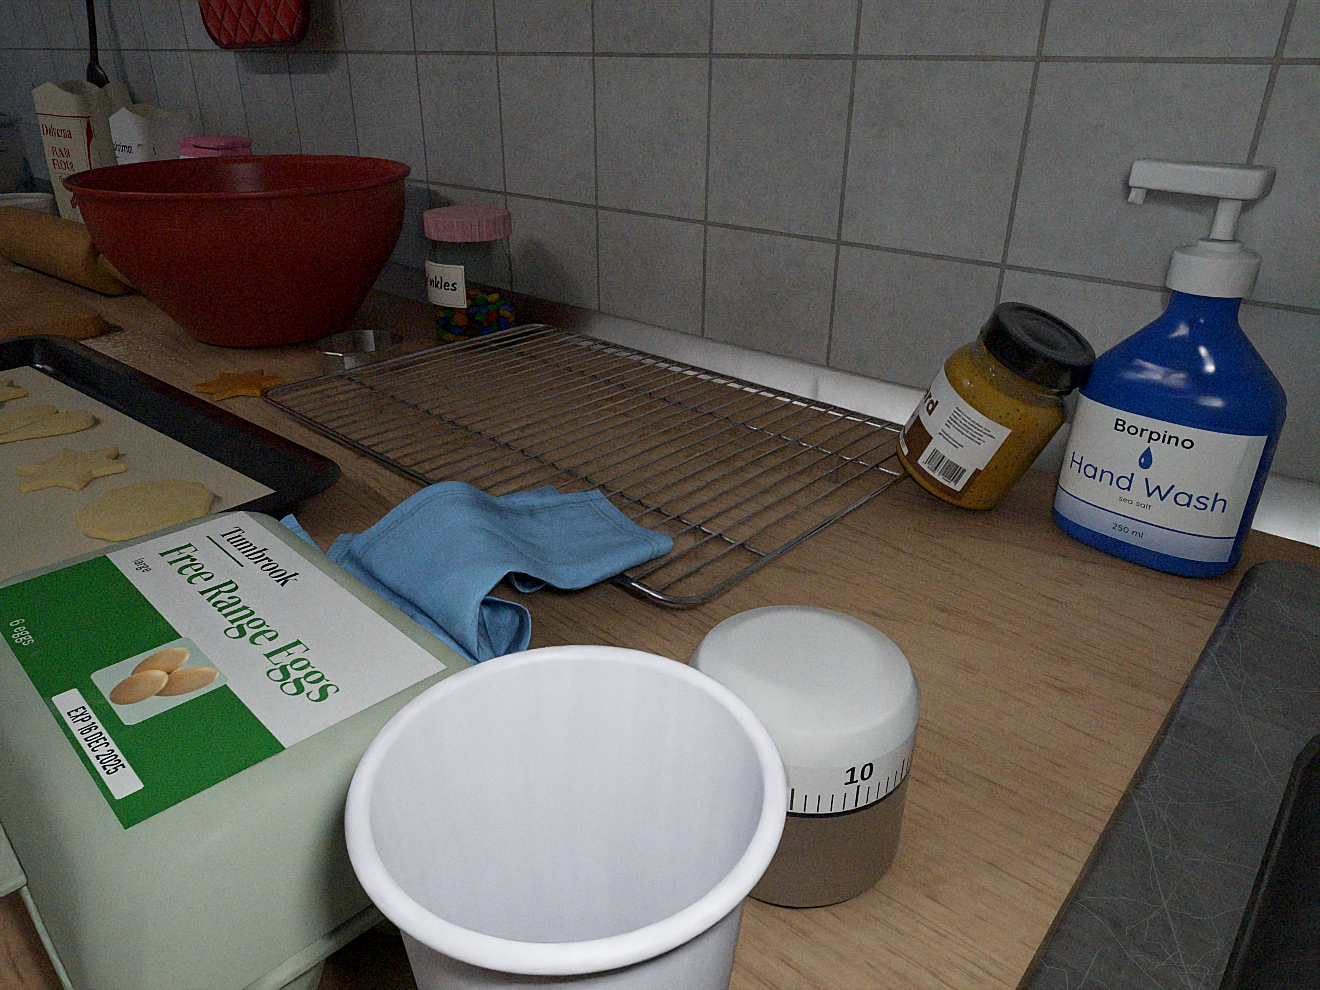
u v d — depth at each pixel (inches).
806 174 21.49
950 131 19.01
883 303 21.26
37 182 54.73
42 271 35.14
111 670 8.59
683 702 6.82
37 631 9.16
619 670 6.99
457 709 6.70
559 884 7.71
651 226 25.07
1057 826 10.54
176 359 26.17
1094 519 16.08
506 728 7.03
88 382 23.39
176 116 36.21
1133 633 14.05
